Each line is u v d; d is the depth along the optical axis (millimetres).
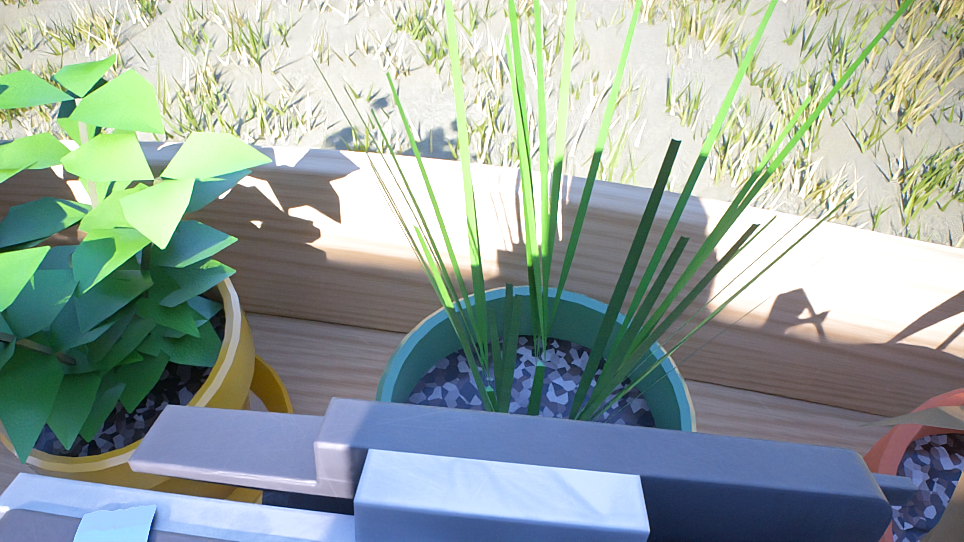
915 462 234
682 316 325
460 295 352
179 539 53
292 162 299
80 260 203
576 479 53
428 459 55
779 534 56
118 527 53
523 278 330
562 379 277
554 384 276
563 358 282
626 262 102
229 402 268
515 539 51
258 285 382
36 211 240
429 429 58
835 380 336
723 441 58
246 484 60
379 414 60
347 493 59
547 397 273
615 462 55
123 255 204
